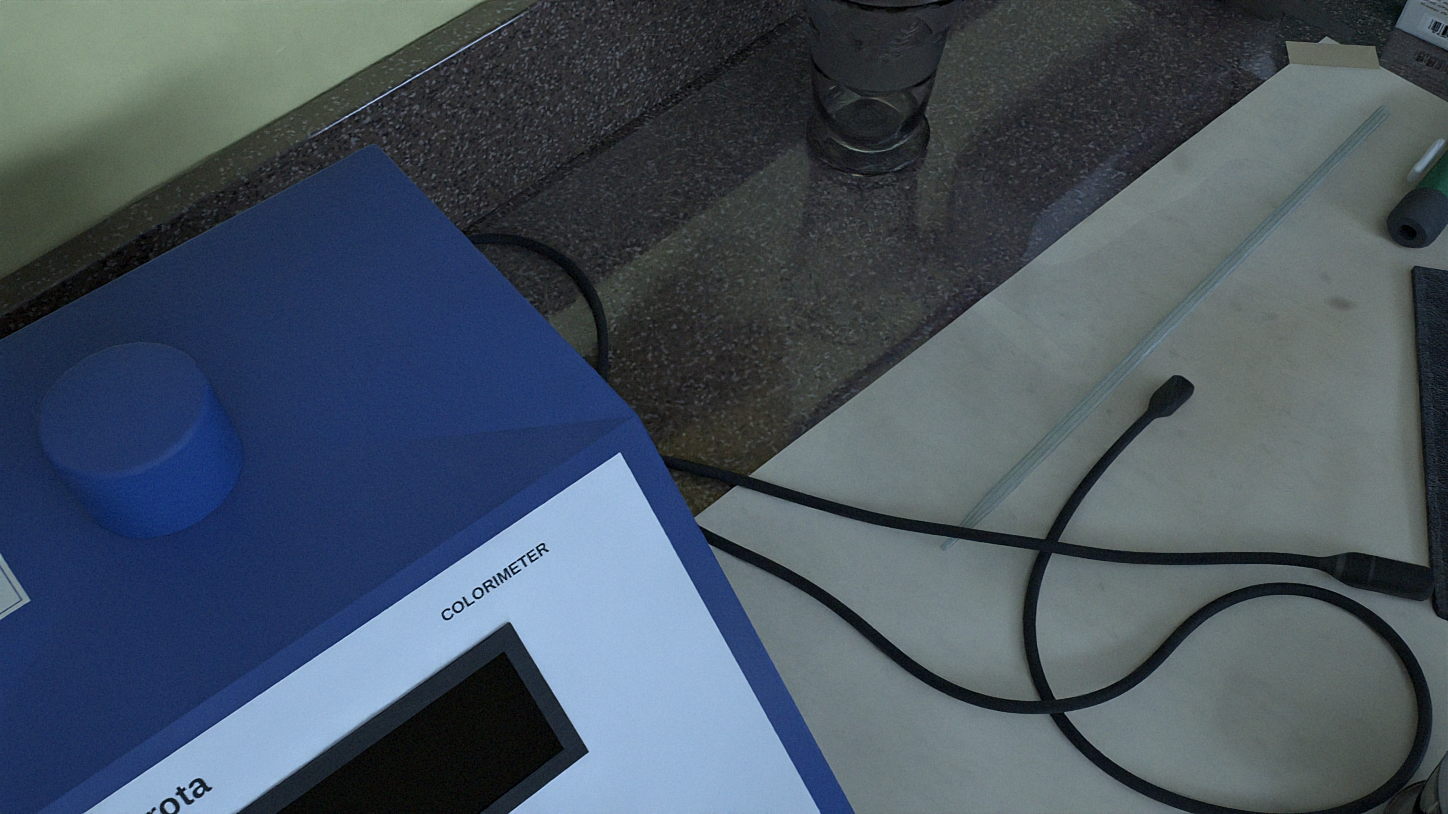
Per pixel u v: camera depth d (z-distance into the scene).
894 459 0.575
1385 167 0.670
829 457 0.576
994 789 0.492
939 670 0.520
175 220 0.530
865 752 0.501
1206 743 0.501
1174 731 0.504
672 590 0.367
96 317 0.382
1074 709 0.502
